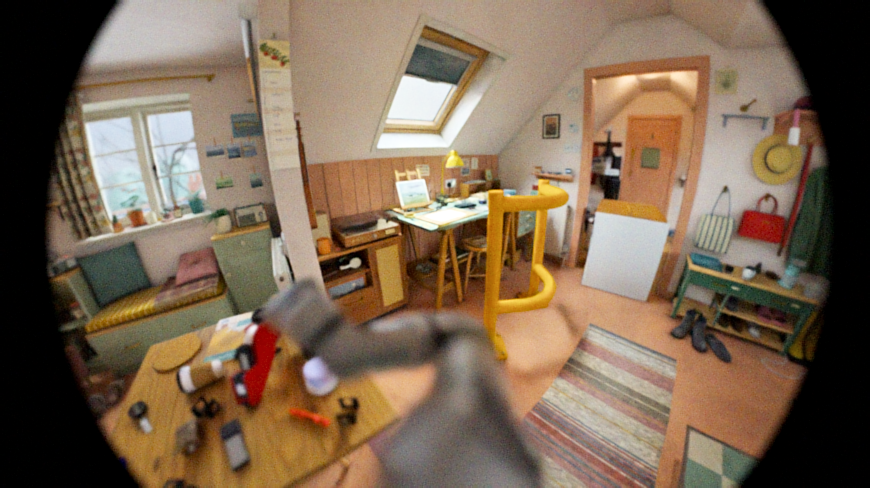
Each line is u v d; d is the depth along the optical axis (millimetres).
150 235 1207
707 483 459
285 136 673
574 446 782
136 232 1089
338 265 1653
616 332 1433
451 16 1049
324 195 1667
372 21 908
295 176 733
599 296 1881
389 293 1753
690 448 610
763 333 975
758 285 935
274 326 233
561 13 1260
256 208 1632
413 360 225
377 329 223
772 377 720
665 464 594
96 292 872
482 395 142
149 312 1005
